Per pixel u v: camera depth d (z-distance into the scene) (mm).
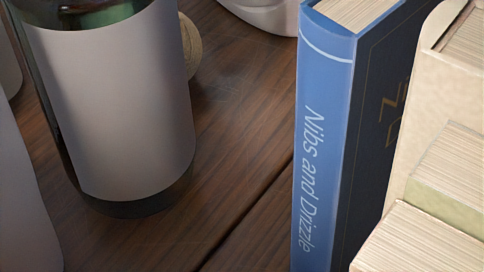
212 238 455
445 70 185
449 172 183
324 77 276
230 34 575
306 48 275
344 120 290
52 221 468
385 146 339
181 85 409
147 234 459
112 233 460
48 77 367
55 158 501
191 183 483
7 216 352
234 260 445
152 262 446
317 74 278
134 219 466
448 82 188
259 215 465
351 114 288
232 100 530
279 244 451
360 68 271
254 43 567
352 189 338
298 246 384
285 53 559
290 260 412
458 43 192
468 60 188
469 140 189
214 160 495
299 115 309
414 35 291
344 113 287
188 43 503
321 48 267
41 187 486
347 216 355
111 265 446
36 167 497
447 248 179
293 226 380
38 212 391
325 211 342
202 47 566
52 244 416
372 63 276
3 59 511
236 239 454
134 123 392
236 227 461
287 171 487
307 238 369
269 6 549
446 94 191
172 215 467
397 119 331
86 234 461
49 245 411
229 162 493
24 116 527
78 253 452
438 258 177
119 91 370
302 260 390
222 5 598
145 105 386
